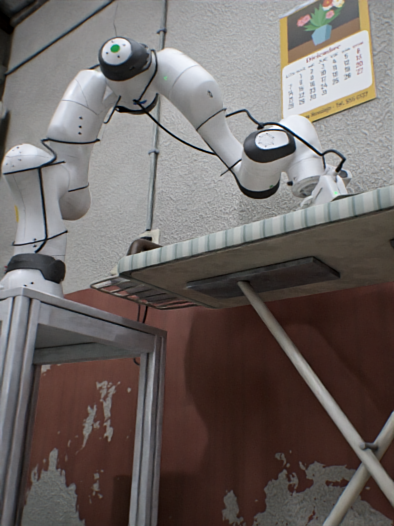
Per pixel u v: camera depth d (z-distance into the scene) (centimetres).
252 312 131.5
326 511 106.9
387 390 105.8
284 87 144.6
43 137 222.7
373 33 131.5
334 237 85.9
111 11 215.6
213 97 119.0
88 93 121.5
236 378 129.1
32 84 242.8
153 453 106.5
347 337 114.1
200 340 139.5
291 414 117.4
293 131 113.7
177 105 121.3
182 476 131.3
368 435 105.7
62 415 166.2
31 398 131.7
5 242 218.8
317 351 117.6
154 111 176.1
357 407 108.6
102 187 186.2
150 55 118.6
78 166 123.1
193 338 141.2
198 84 117.0
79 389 164.5
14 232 216.4
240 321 133.0
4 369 82.3
